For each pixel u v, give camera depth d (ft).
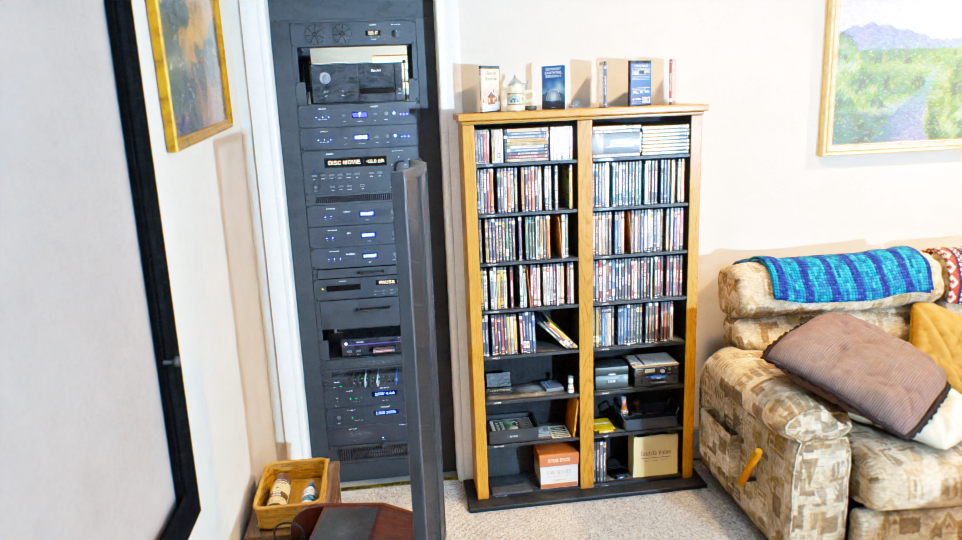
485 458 10.019
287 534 7.760
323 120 9.700
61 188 3.989
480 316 9.571
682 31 9.802
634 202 9.563
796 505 8.211
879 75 10.213
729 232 10.510
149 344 5.236
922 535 8.252
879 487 7.956
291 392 10.135
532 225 9.442
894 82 10.264
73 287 4.057
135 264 5.059
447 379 10.720
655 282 9.831
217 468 7.051
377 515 7.304
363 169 9.905
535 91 9.719
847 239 10.776
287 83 9.547
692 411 10.278
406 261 5.842
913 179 10.706
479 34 9.469
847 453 8.153
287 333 9.953
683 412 10.292
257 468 8.949
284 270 9.758
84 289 4.199
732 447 9.279
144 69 5.659
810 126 10.325
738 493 9.459
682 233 9.738
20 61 3.627
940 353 9.192
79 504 3.952
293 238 9.989
